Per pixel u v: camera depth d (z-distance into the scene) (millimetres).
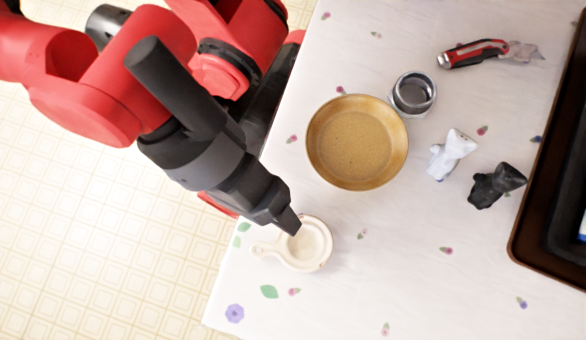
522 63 691
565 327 593
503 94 679
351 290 616
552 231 575
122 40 376
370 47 707
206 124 385
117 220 1407
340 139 666
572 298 602
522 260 607
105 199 1425
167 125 402
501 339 593
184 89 360
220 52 842
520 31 705
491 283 611
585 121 610
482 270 616
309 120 653
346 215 642
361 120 672
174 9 806
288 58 1290
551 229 575
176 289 1348
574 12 711
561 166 634
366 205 645
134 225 1401
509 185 540
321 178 657
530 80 684
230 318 613
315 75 698
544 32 703
